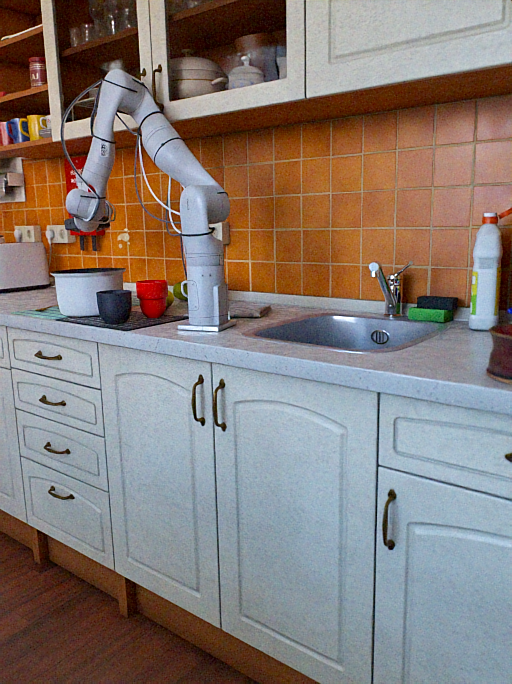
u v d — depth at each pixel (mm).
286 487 1201
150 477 1475
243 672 1465
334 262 1695
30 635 1622
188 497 1397
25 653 1554
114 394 1509
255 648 1423
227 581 1362
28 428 1814
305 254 1751
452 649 1027
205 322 1408
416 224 1524
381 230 1588
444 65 1125
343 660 1191
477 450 937
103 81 1513
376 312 1615
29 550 2047
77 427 1642
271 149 1763
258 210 1832
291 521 1208
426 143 1473
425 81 1197
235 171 1861
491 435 919
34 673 1484
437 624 1037
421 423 991
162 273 2150
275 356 1135
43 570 1926
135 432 1482
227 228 1910
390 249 1581
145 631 1628
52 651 1559
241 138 1824
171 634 1614
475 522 960
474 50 1088
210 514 1359
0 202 2739
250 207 1849
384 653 1119
